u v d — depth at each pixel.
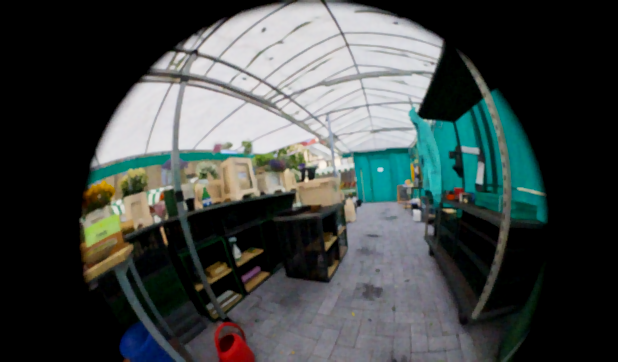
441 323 0.623
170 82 0.391
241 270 1.472
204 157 2.681
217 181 1.233
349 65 1.249
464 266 0.711
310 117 2.415
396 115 2.615
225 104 1.348
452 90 0.412
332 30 0.534
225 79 0.877
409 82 1.210
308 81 1.480
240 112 1.713
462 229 0.757
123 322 0.251
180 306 0.694
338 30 0.534
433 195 0.976
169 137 1.397
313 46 0.781
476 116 0.633
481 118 0.565
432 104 0.730
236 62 0.701
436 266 1.200
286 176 1.849
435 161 0.809
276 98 1.658
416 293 0.959
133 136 0.680
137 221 0.522
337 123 3.215
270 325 0.915
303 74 1.291
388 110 2.522
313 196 1.632
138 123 0.567
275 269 1.709
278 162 1.550
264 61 0.854
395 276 1.242
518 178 0.356
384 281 1.212
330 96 2.016
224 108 1.437
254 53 0.673
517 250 0.239
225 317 0.899
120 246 0.232
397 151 4.959
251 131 2.562
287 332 0.849
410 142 4.205
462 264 0.741
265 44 0.591
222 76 0.808
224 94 1.051
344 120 3.138
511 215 0.269
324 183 1.521
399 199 5.042
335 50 0.899
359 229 2.821
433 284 0.985
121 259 0.138
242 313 1.039
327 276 1.328
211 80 0.681
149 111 0.562
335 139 4.112
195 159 2.475
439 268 1.154
